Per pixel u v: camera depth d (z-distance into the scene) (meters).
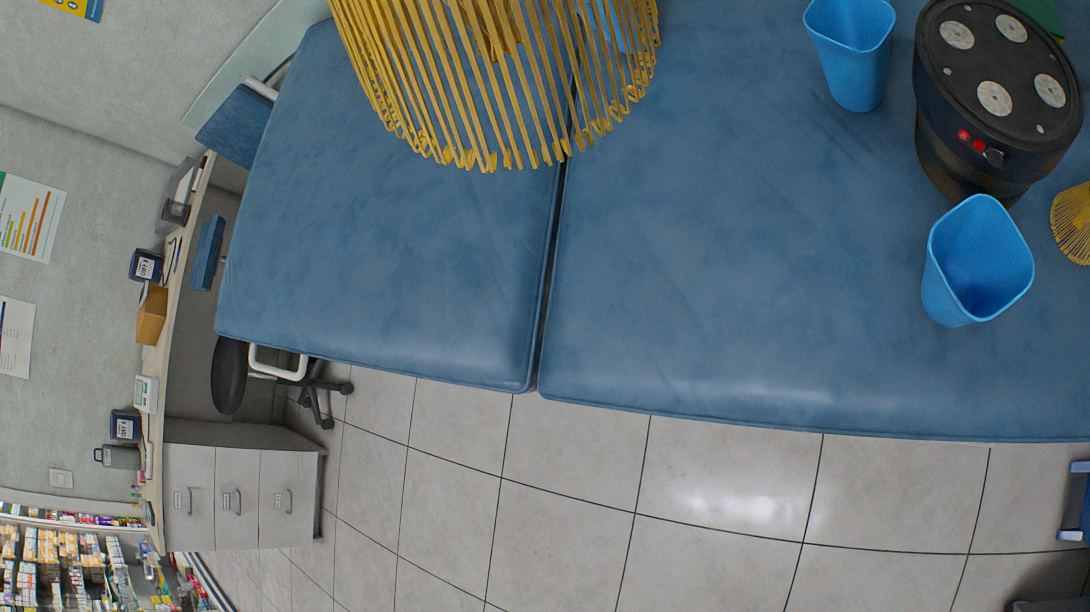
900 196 0.287
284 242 0.601
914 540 0.677
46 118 0.959
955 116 0.177
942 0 0.174
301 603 1.786
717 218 0.375
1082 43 0.155
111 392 1.341
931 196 0.270
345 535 1.647
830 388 0.298
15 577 1.181
